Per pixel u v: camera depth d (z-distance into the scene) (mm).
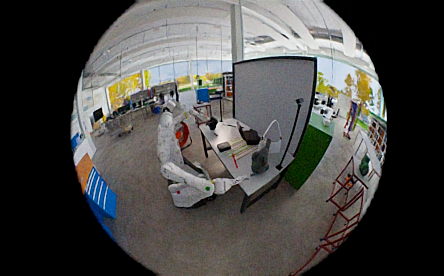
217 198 1214
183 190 948
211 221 897
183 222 824
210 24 4361
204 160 1909
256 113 1367
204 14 2511
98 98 4161
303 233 506
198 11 2134
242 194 1266
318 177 1242
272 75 929
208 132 1470
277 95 970
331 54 3416
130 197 848
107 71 3030
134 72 8725
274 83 948
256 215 952
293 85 757
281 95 923
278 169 813
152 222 663
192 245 547
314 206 801
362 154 1031
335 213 429
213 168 1731
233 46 3329
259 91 1189
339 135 2408
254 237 674
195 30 5149
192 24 4065
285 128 996
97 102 4061
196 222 860
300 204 932
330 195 746
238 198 1210
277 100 991
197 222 862
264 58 898
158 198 1057
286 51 7959
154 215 779
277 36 4724
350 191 546
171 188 891
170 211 924
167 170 507
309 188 1118
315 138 821
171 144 753
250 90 1332
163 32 3796
